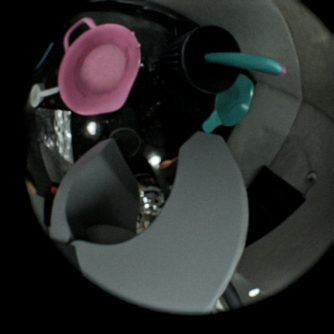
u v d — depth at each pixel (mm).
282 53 109
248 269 182
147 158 286
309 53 62
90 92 134
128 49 118
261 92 297
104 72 134
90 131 172
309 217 130
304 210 153
